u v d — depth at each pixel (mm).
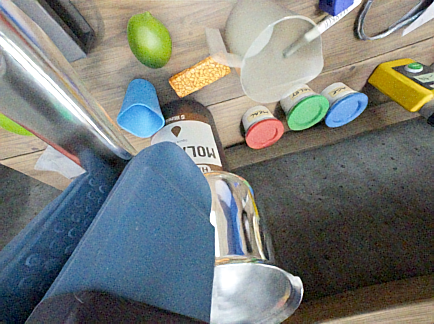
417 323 188
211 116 440
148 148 60
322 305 279
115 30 301
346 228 437
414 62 457
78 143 54
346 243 420
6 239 557
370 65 470
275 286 131
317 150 565
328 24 352
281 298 124
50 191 631
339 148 558
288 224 460
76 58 249
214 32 333
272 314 128
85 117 51
